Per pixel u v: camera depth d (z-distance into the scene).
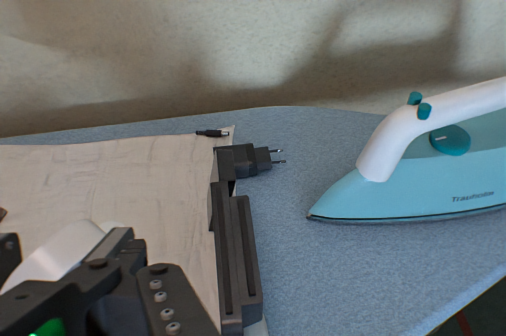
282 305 0.451
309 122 0.616
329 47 0.651
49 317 0.099
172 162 0.572
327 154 0.578
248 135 0.602
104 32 0.577
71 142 0.597
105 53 0.600
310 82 0.693
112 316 0.123
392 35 0.655
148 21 0.576
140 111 0.681
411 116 0.425
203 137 0.599
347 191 0.481
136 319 0.121
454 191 0.484
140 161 0.574
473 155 0.475
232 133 0.603
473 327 1.304
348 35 0.642
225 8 0.580
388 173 0.462
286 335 0.432
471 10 0.644
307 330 0.435
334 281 0.467
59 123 0.673
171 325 0.092
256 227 0.509
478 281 0.466
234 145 0.558
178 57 0.622
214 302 0.453
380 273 0.472
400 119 0.428
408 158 0.471
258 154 0.555
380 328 0.435
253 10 0.589
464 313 1.331
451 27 0.661
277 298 0.455
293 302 0.453
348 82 0.706
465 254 0.485
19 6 0.533
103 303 0.124
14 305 0.095
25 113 0.650
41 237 0.504
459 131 0.485
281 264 0.479
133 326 0.122
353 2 0.604
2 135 0.672
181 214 0.521
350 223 0.507
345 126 0.610
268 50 0.638
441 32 0.665
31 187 0.549
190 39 0.605
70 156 0.580
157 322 0.096
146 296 0.109
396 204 0.490
